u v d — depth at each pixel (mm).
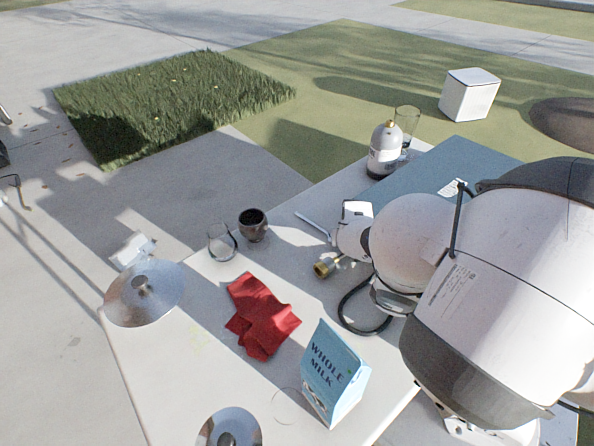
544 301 195
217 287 778
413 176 900
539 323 195
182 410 589
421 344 232
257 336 650
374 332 669
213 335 691
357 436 549
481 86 2471
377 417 568
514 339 199
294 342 672
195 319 719
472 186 858
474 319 212
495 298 207
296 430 559
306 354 469
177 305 747
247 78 3347
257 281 776
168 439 557
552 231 203
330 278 783
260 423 569
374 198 840
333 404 444
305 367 477
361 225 582
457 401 210
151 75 3502
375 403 584
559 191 208
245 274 800
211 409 588
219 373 633
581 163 212
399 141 948
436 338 223
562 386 210
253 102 2933
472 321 212
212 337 687
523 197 225
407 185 873
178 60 3802
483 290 213
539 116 2655
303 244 865
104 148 2493
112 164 2361
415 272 295
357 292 752
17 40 5191
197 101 3017
